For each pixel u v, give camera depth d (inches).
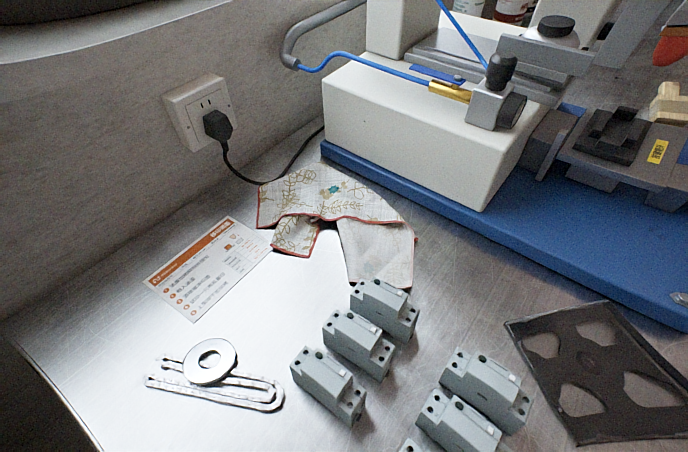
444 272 20.16
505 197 22.44
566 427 15.31
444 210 22.54
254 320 18.33
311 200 22.86
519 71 21.36
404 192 23.83
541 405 15.78
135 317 18.54
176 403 15.88
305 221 22.43
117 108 18.72
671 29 17.31
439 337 17.70
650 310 18.19
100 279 20.05
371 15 23.64
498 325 18.12
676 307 17.65
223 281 19.81
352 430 15.12
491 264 20.53
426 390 16.12
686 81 33.10
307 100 30.12
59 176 18.13
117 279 20.04
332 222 22.67
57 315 18.73
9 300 19.33
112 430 15.37
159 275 20.12
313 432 15.08
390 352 15.39
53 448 26.39
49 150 17.36
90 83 17.37
